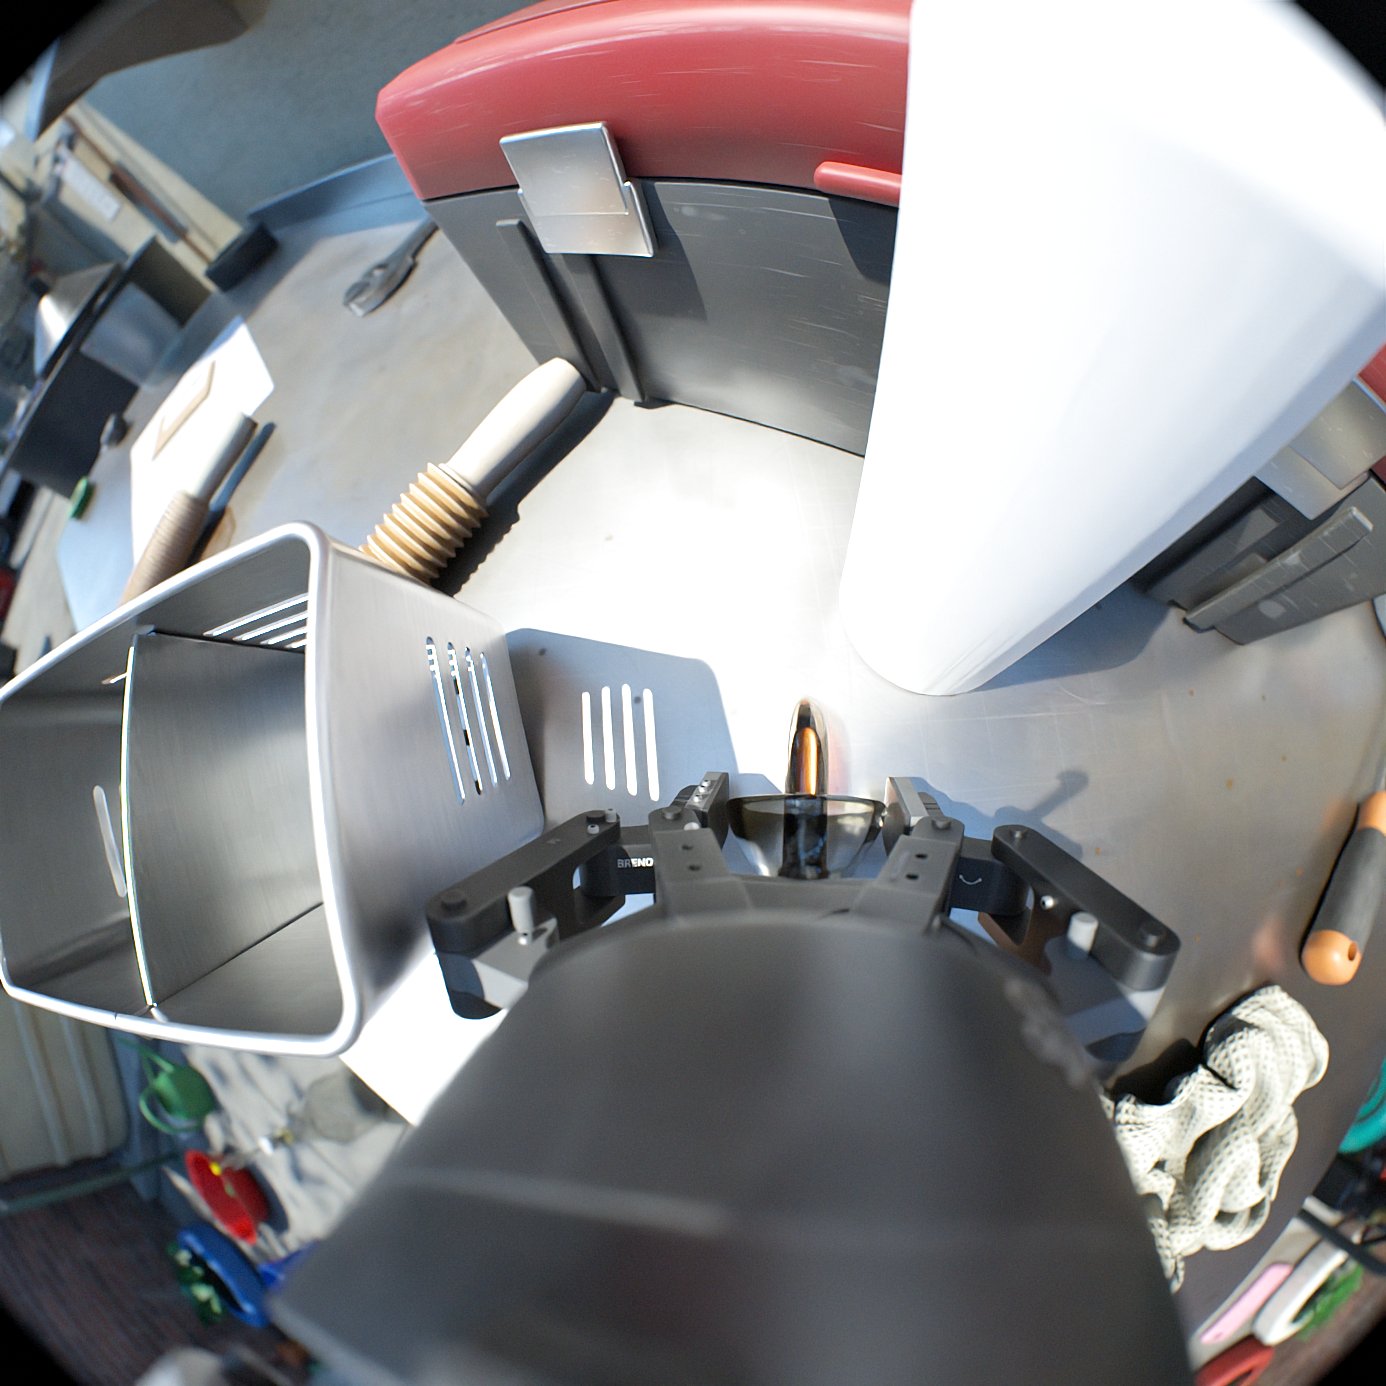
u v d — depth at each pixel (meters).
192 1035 0.060
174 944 0.085
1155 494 0.055
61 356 0.393
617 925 0.088
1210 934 0.149
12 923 0.067
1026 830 0.110
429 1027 0.196
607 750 0.207
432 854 0.105
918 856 0.097
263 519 0.278
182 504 0.261
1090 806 0.172
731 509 0.219
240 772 0.130
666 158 0.101
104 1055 1.055
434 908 0.088
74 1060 0.883
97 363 0.421
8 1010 0.668
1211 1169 0.097
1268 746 0.157
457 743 0.134
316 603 0.079
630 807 0.201
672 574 0.217
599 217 0.125
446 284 0.297
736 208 0.113
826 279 0.128
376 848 0.084
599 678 0.213
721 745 0.200
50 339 0.353
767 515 0.215
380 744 0.094
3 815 0.074
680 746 0.203
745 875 0.107
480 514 0.224
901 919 0.072
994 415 0.062
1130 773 0.171
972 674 0.156
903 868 0.092
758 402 0.207
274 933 0.126
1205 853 0.157
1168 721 0.171
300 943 0.115
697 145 0.094
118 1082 1.064
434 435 0.259
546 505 0.235
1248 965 0.140
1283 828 0.148
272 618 0.129
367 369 0.290
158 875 0.087
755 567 0.212
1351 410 0.050
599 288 0.164
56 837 0.097
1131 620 0.181
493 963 0.084
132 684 0.090
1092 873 0.089
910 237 0.054
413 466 0.257
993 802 0.179
